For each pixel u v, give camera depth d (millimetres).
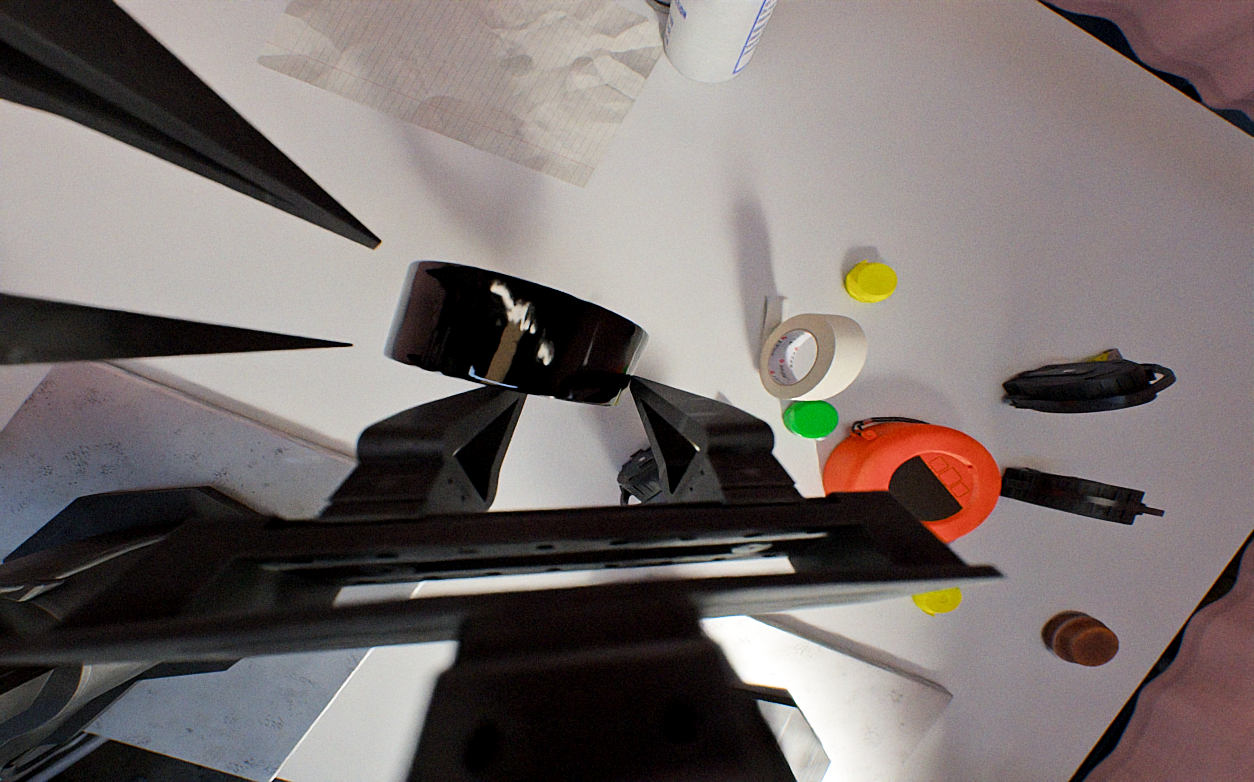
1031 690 321
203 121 61
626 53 265
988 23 287
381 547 54
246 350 74
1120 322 311
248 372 254
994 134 292
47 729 223
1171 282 313
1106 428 315
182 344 65
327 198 80
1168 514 325
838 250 286
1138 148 304
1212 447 325
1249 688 296
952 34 285
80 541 216
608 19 262
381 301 259
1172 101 304
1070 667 324
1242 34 270
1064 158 299
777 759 258
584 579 282
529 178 263
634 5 264
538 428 273
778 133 277
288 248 252
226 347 71
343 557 55
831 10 276
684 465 110
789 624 298
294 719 257
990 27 288
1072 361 309
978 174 293
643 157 270
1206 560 330
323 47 247
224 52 243
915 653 310
